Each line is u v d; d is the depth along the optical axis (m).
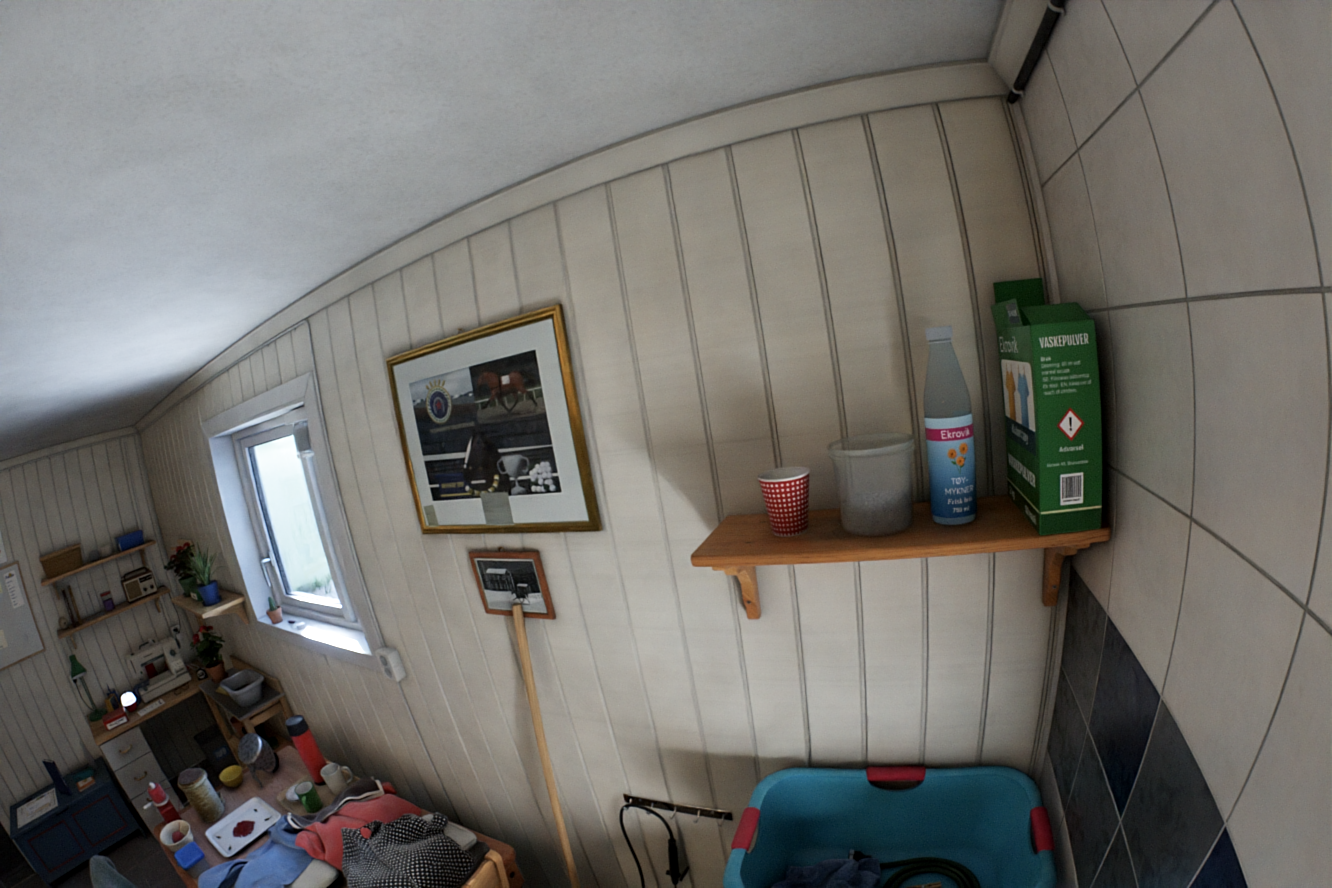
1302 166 0.126
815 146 0.764
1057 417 0.552
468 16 0.420
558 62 0.556
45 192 0.264
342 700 1.691
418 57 0.464
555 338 0.991
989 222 0.695
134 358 1.113
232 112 0.404
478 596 1.234
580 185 0.910
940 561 0.828
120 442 2.185
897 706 0.904
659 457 0.976
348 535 1.395
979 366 0.749
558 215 0.955
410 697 1.473
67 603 1.578
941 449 0.671
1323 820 0.088
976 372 0.751
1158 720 0.383
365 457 1.299
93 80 0.191
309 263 1.014
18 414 0.880
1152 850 0.314
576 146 0.821
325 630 1.703
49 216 0.309
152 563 2.333
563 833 1.172
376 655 1.426
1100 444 0.537
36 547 1.478
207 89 0.338
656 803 1.173
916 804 0.878
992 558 0.798
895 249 0.759
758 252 0.836
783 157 0.786
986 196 0.687
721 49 0.584
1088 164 0.460
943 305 0.749
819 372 0.842
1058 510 0.570
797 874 0.881
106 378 1.146
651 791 1.174
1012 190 0.669
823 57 0.620
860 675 0.922
